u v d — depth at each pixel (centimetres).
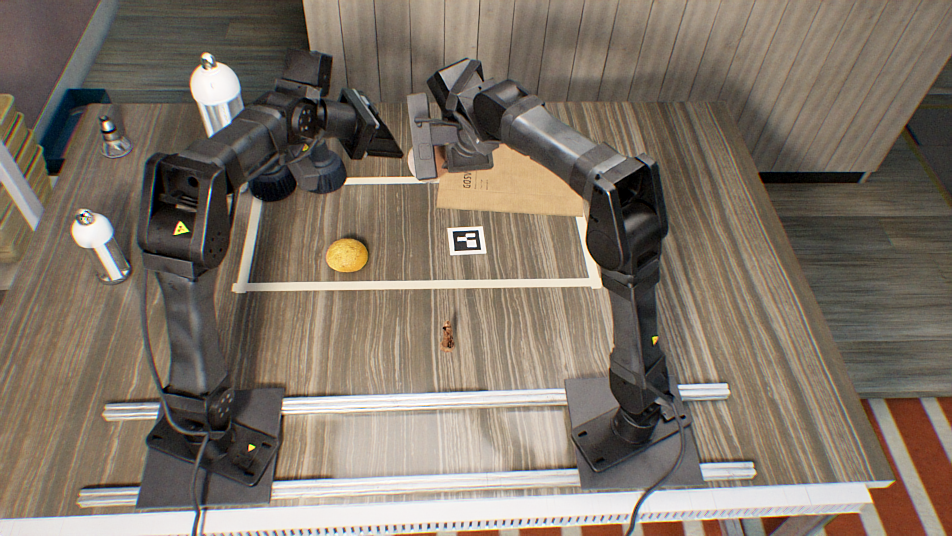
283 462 108.7
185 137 154.2
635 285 89.3
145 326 88.4
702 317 129.4
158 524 102.4
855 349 222.6
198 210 81.2
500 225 141.7
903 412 208.4
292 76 104.6
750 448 113.4
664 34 214.0
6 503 103.1
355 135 113.0
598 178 85.8
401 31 209.1
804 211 260.3
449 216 142.6
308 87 102.7
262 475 104.4
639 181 86.4
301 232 138.3
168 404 96.2
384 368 119.9
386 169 150.5
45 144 259.0
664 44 216.7
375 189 146.6
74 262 131.4
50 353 119.1
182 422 101.2
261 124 93.3
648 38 214.8
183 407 96.1
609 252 86.5
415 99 103.8
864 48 221.2
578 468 107.4
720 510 108.0
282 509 104.5
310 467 108.4
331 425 112.9
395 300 128.9
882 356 221.4
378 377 118.8
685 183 151.5
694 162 155.9
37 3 257.5
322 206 142.9
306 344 122.3
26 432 110.1
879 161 259.4
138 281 129.3
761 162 257.1
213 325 92.4
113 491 102.8
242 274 131.2
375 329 124.8
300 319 125.5
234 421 109.8
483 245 138.1
